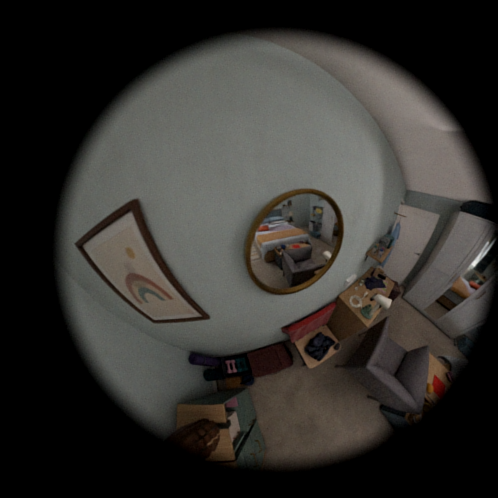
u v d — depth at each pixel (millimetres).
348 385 383
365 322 516
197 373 413
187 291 257
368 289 789
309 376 626
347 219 380
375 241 720
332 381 495
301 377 631
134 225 98
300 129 152
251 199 221
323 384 492
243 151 154
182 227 180
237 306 377
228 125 105
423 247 767
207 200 181
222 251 253
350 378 449
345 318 746
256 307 424
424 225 688
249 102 80
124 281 110
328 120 140
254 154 166
